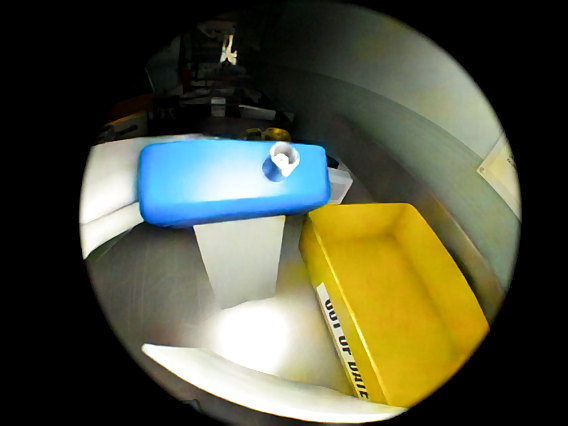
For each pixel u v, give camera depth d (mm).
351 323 101
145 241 143
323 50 421
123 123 559
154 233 153
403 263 222
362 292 175
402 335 147
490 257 147
